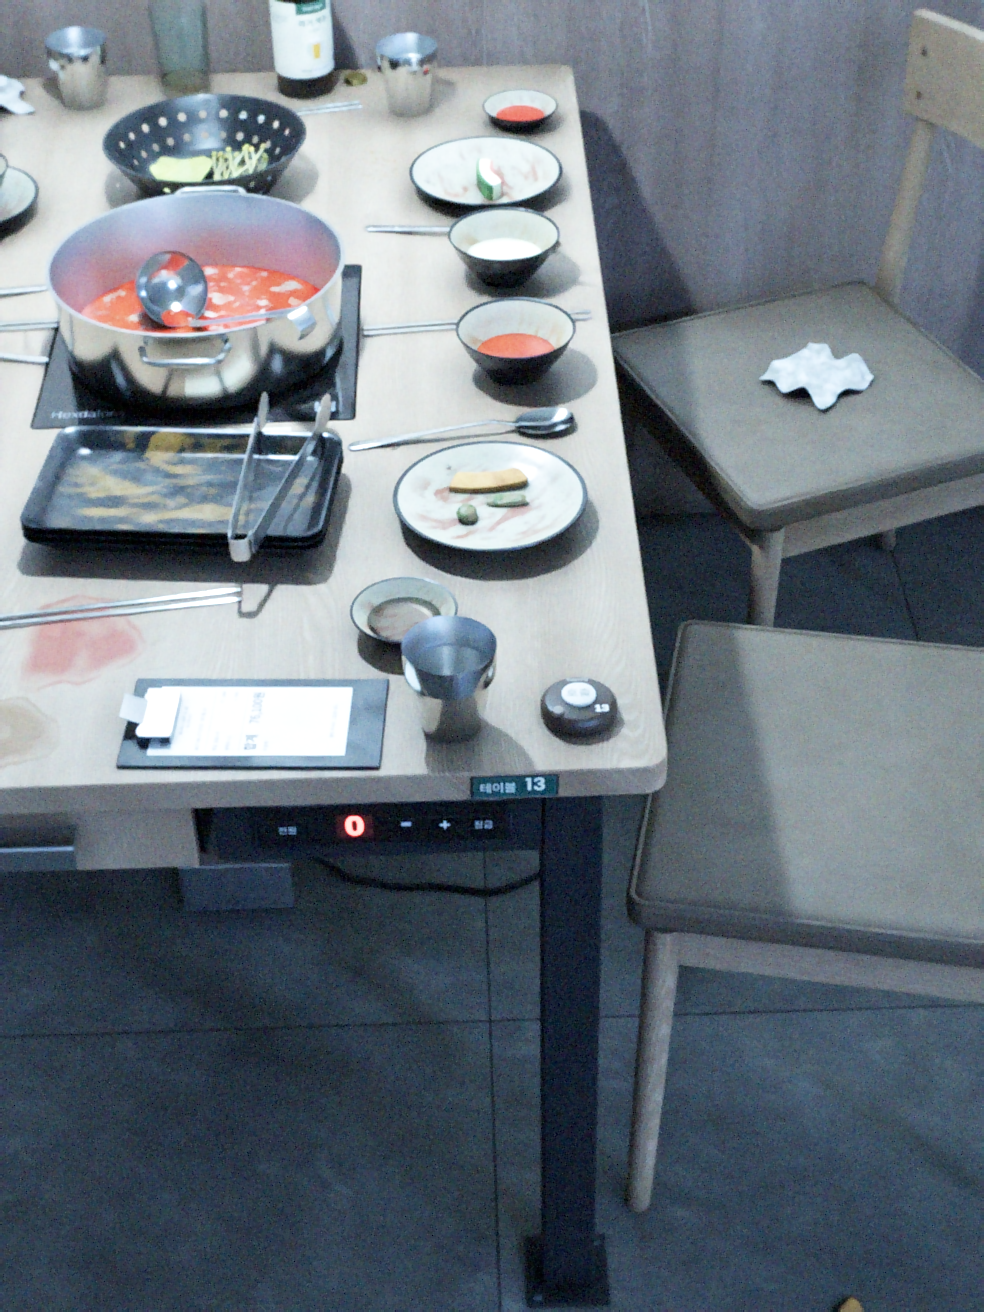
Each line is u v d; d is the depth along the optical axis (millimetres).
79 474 1864
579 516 1798
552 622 1722
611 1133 2223
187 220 2151
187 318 2100
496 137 2381
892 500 2430
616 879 2518
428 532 1792
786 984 2382
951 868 1883
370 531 1827
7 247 2246
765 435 2445
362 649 1699
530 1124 2235
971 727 2038
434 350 2064
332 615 1735
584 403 1983
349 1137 2225
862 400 2496
